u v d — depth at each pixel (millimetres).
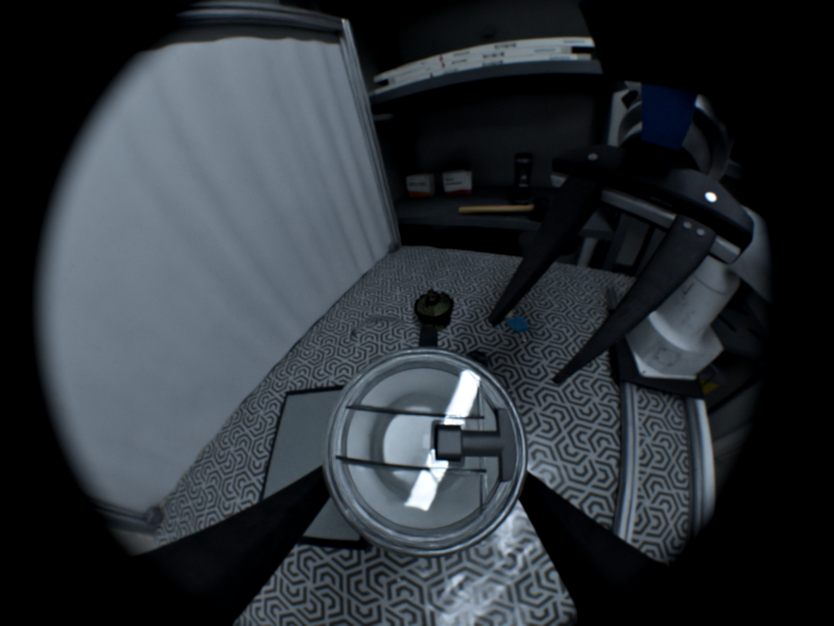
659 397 249
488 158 870
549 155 738
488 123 764
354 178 571
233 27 190
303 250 496
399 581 178
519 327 424
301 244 488
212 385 360
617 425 249
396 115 898
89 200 140
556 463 244
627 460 199
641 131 73
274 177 386
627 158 84
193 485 285
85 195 133
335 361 465
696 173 56
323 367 458
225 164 298
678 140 55
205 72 203
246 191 346
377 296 608
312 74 362
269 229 408
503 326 443
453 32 545
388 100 514
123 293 210
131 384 227
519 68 335
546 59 306
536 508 55
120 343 212
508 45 319
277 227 422
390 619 142
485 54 355
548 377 340
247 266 385
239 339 401
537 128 689
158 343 266
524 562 168
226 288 358
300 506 54
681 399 228
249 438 356
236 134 294
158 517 220
